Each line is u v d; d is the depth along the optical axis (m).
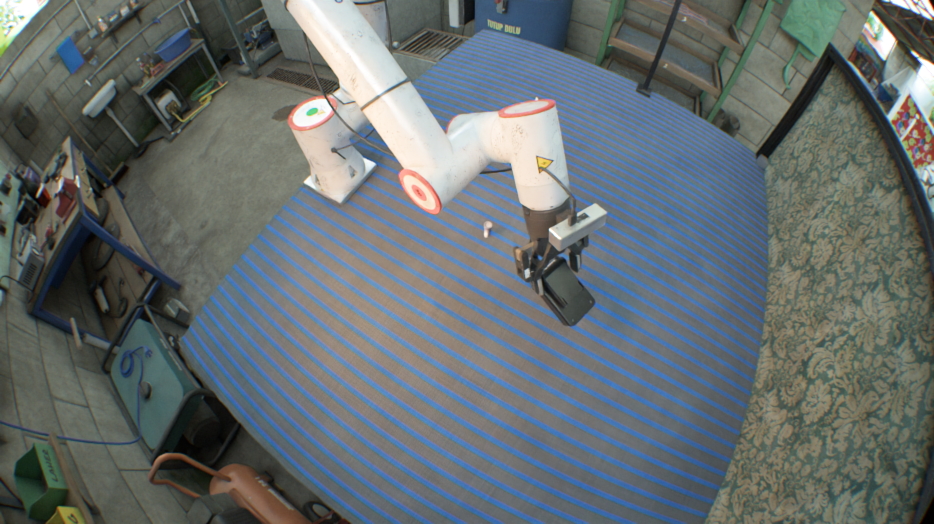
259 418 0.570
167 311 1.479
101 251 1.485
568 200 0.464
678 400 0.549
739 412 0.510
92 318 1.168
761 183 0.809
